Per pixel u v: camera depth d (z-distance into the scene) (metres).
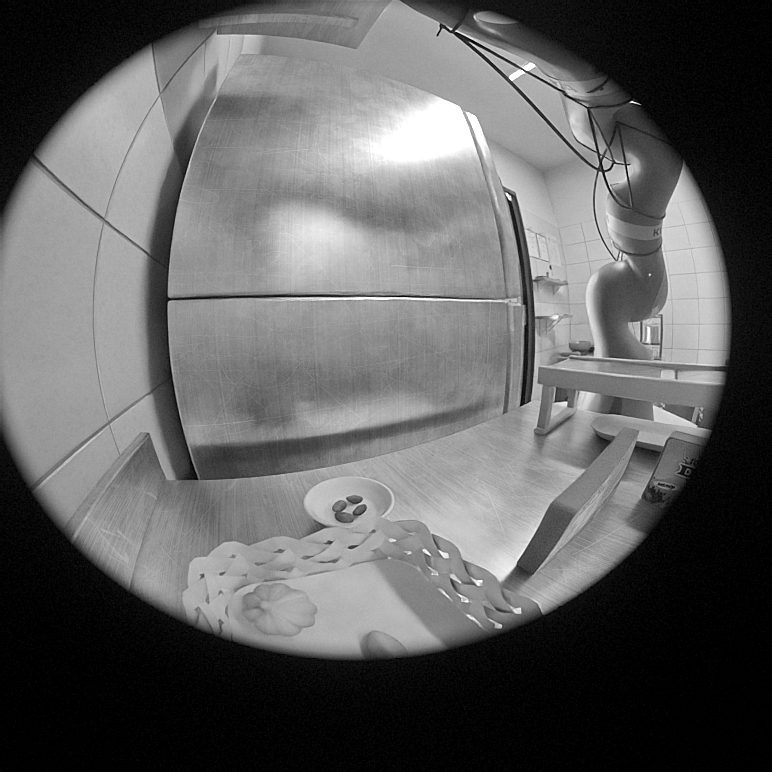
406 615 0.064
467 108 1.167
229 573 0.082
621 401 0.355
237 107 0.266
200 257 0.268
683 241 0.721
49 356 0.084
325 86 0.320
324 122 0.323
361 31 0.196
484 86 0.905
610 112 0.124
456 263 0.413
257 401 0.294
